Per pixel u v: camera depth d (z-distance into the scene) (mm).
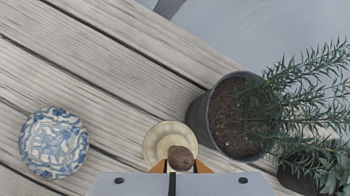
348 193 363
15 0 420
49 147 352
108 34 486
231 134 411
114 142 460
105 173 162
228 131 408
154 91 501
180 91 521
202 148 522
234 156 408
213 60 559
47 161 348
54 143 355
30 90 416
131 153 469
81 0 469
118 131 465
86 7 472
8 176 382
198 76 540
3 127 390
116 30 488
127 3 504
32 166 344
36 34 431
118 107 471
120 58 484
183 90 523
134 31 502
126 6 502
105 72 471
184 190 141
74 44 455
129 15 502
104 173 161
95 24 474
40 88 423
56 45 443
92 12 475
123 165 460
